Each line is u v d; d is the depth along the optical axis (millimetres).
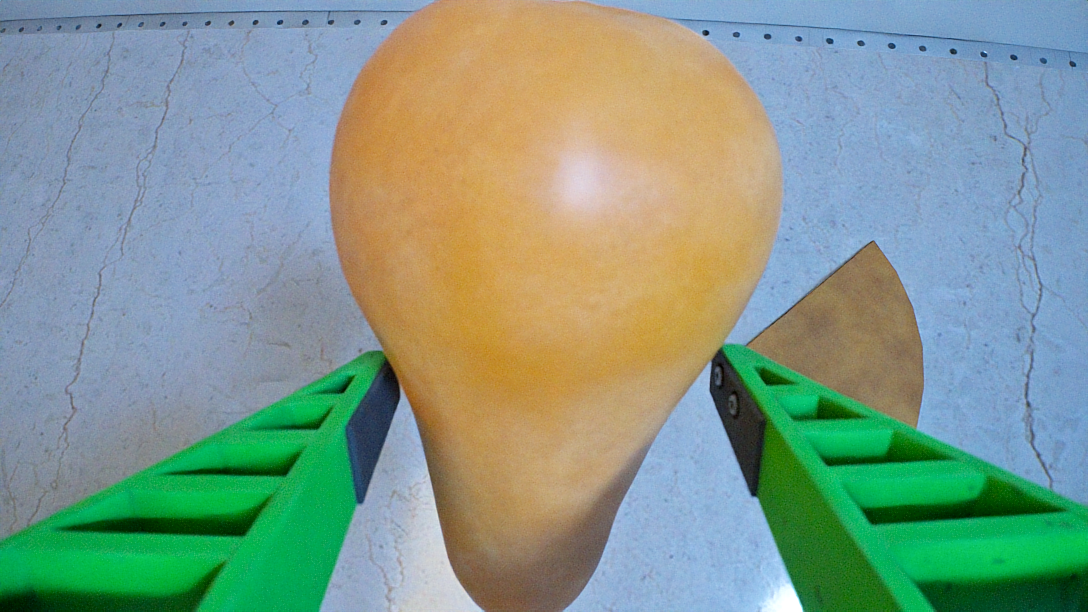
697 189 77
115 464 472
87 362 502
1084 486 403
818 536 72
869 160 492
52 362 505
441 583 425
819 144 500
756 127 84
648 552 419
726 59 94
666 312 81
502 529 110
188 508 76
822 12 521
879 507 75
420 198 75
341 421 91
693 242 78
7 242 547
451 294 78
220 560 63
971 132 491
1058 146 481
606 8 100
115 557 64
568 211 73
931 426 426
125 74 594
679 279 79
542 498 103
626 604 411
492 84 73
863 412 90
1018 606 66
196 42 597
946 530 64
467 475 105
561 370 82
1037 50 513
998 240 462
